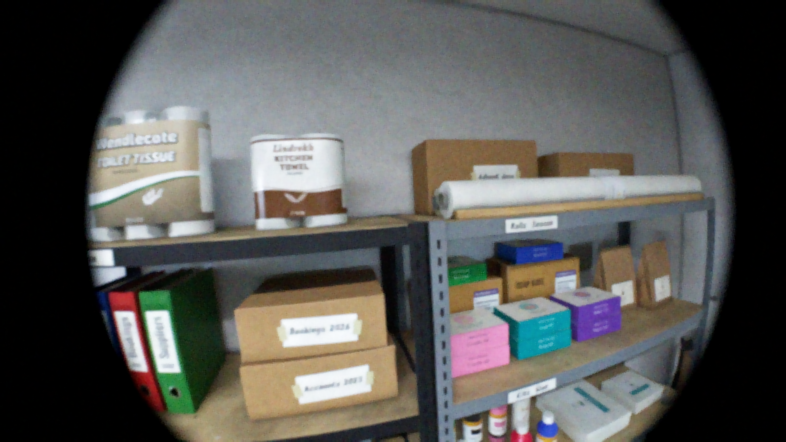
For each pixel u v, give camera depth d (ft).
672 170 4.814
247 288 3.044
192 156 1.982
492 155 3.095
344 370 2.117
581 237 4.210
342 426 1.914
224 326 2.981
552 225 2.271
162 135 1.889
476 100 3.706
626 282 3.448
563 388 3.754
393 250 3.389
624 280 3.457
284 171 2.149
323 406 2.077
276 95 3.079
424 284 2.007
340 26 3.236
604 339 2.823
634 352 2.627
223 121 2.941
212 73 2.889
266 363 1.985
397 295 3.348
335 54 3.232
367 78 3.336
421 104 3.514
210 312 2.609
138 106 2.680
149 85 2.704
